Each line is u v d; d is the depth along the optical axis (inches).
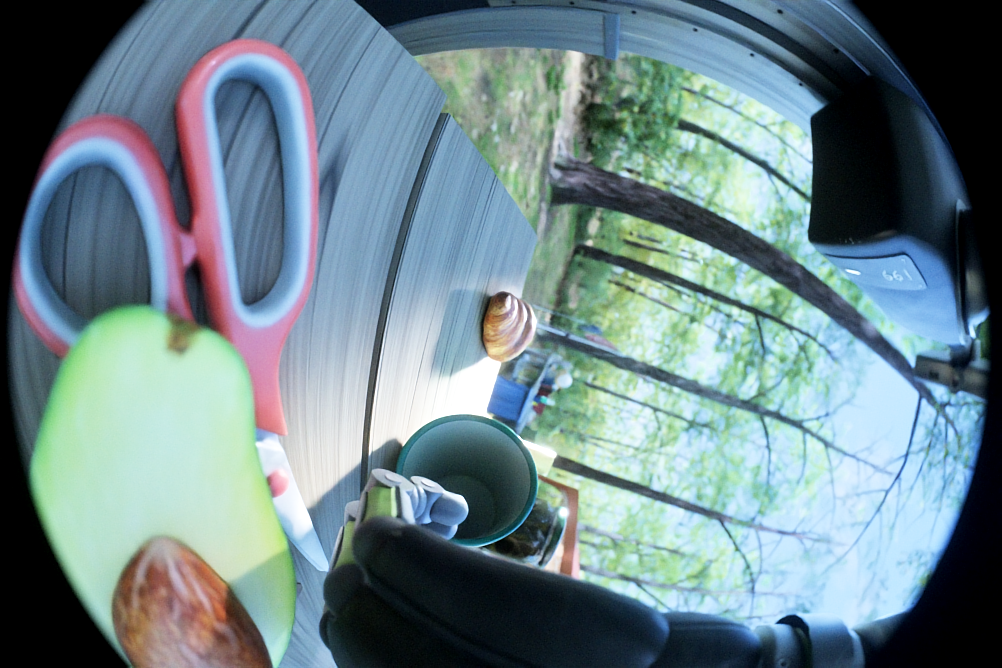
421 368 6.59
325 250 2.90
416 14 6.49
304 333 3.01
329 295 3.23
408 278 4.86
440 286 6.13
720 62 4.97
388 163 3.23
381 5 5.51
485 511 9.21
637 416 1309.00
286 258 2.25
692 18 3.52
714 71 5.66
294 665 2.66
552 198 149.97
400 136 3.17
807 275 96.39
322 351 3.41
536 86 73.00
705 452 673.86
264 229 2.01
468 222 6.25
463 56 36.81
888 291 2.77
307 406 3.36
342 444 4.36
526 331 10.18
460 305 7.58
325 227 2.76
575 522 148.10
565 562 115.81
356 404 4.51
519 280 13.17
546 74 74.36
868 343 78.99
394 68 2.34
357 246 3.40
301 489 3.46
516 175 90.26
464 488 9.73
